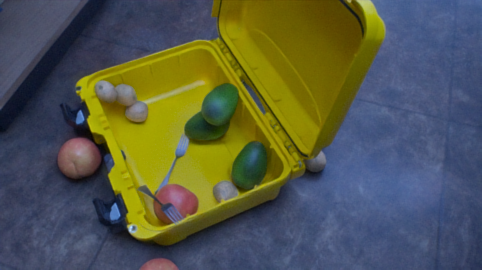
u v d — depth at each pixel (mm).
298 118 922
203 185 974
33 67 1045
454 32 1258
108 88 986
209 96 946
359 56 667
